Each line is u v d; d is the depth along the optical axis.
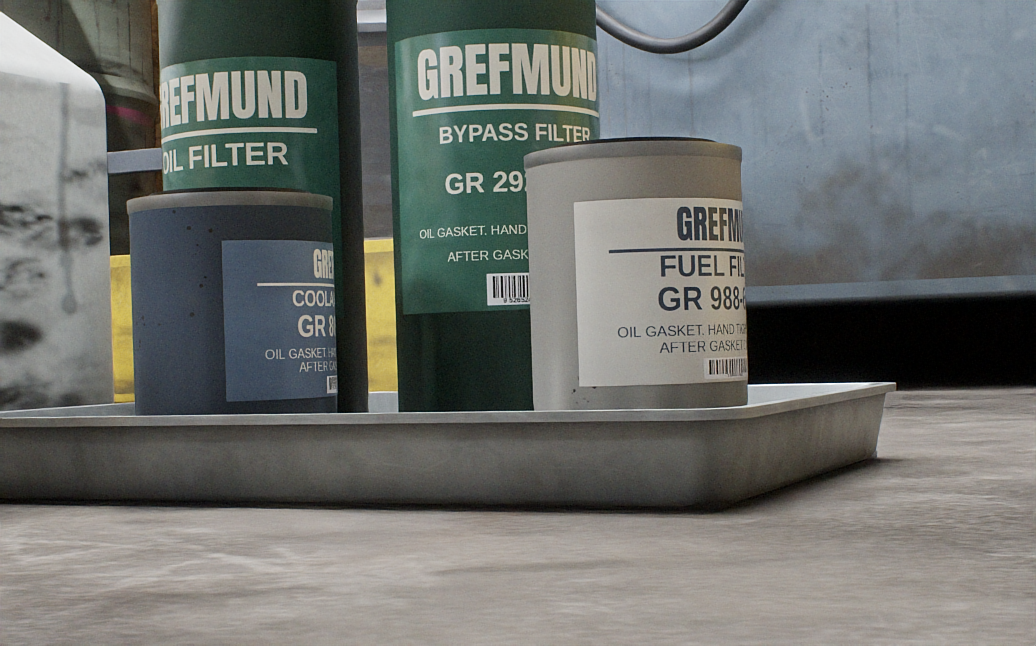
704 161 0.691
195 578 0.486
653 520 0.603
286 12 0.872
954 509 0.608
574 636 0.371
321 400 0.762
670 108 1.905
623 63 1.928
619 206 0.683
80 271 0.948
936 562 0.471
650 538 0.548
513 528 0.591
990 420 1.188
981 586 0.424
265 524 0.631
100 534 0.614
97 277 0.963
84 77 0.964
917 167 1.795
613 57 1.932
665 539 0.544
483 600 0.427
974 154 1.771
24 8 2.569
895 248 1.805
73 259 0.943
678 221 0.685
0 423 0.753
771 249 1.860
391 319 2.080
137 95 2.728
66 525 0.651
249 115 0.867
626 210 0.683
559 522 0.606
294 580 0.475
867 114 1.816
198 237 0.736
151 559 0.534
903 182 1.801
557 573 0.472
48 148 0.928
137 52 2.750
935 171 1.787
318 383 0.760
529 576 0.468
